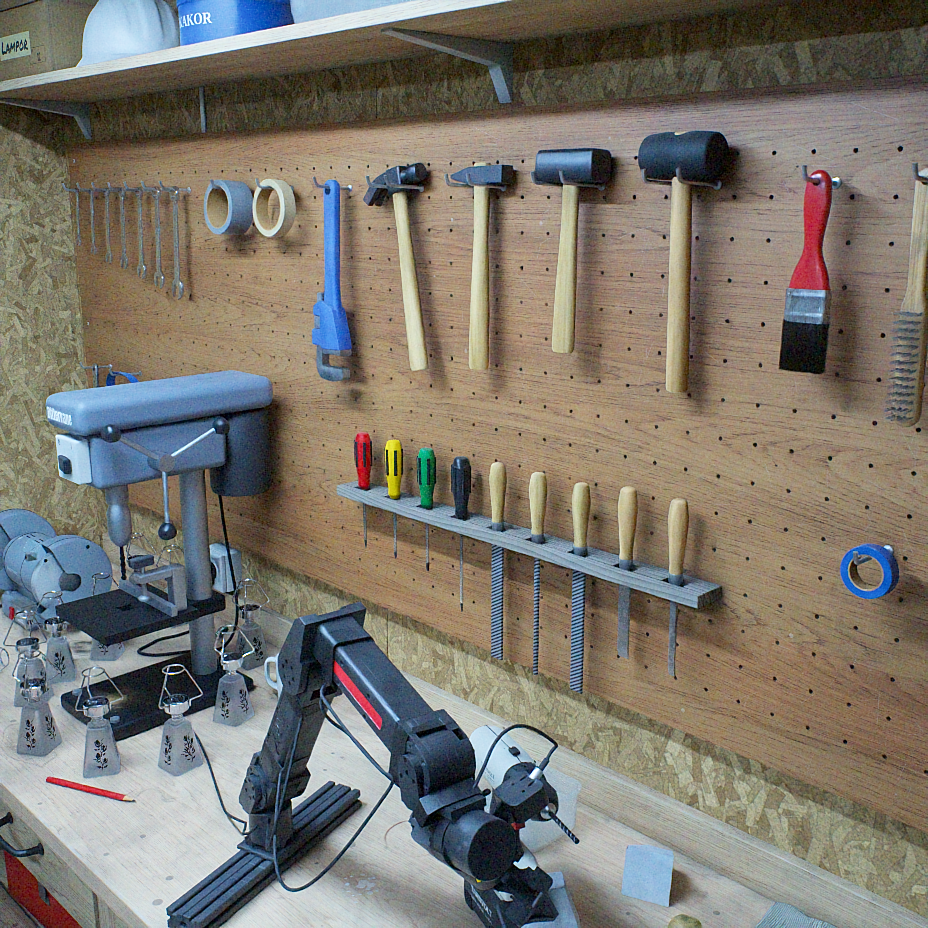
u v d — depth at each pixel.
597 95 1.448
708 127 1.303
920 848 1.295
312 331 1.855
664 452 1.434
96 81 2.026
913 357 1.125
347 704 2.007
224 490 2.023
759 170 1.264
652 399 1.434
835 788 1.333
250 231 2.051
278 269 2.006
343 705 2.003
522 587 1.677
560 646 1.639
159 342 2.383
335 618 1.268
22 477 2.686
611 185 1.422
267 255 2.024
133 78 1.977
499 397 1.642
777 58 1.254
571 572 1.595
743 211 1.289
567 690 1.684
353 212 1.819
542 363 1.566
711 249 1.329
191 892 1.418
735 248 1.305
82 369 2.746
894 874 1.326
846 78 1.200
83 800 1.691
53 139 2.594
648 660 1.517
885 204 1.164
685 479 1.417
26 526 2.486
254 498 2.206
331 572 2.050
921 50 1.137
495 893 1.374
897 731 1.260
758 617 1.372
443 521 1.699
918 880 1.304
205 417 1.940
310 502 2.061
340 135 1.809
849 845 1.365
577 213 1.430
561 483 1.579
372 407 1.872
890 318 1.181
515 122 1.524
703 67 1.326
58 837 1.596
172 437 1.892
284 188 1.880
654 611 1.494
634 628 1.525
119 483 1.838
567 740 1.703
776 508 1.326
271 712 1.977
